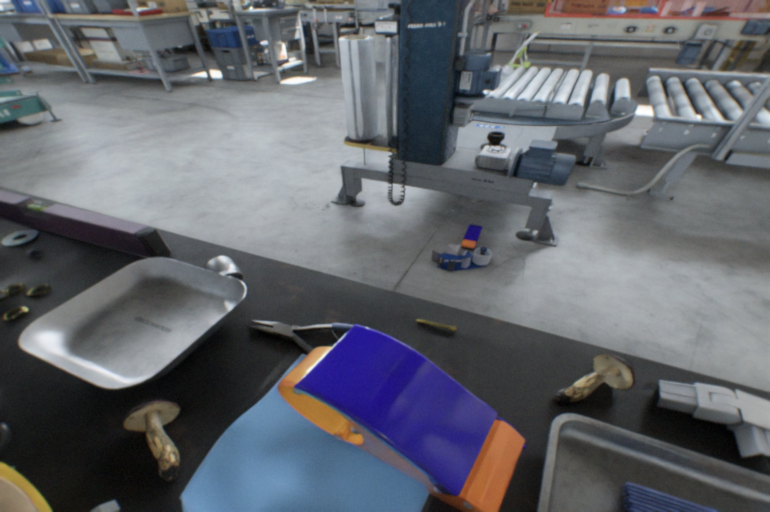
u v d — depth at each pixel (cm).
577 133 221.9
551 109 224.7
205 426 29.5
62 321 35.7
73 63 468.9
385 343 24.7
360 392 21.9
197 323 36.8
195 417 30.1
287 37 454.4
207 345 36.0
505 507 24.7
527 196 168.2
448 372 33.2
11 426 29.8
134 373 32.2
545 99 227.3
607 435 27.3
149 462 27.4
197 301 39.3
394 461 23.7
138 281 41.1
